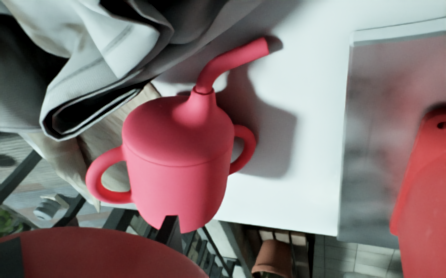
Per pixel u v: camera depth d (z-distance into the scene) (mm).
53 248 60
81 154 306
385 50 144
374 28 150
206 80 171
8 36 168
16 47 168
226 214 337
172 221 95
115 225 570
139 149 169
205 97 176
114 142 285
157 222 205
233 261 1264
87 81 129
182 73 202
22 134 321
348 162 205
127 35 114
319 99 189
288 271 1128
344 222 261
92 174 183
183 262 68
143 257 62
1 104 147
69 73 132
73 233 66
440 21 139
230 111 216
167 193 181
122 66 120
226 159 186
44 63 181
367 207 237
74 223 101
